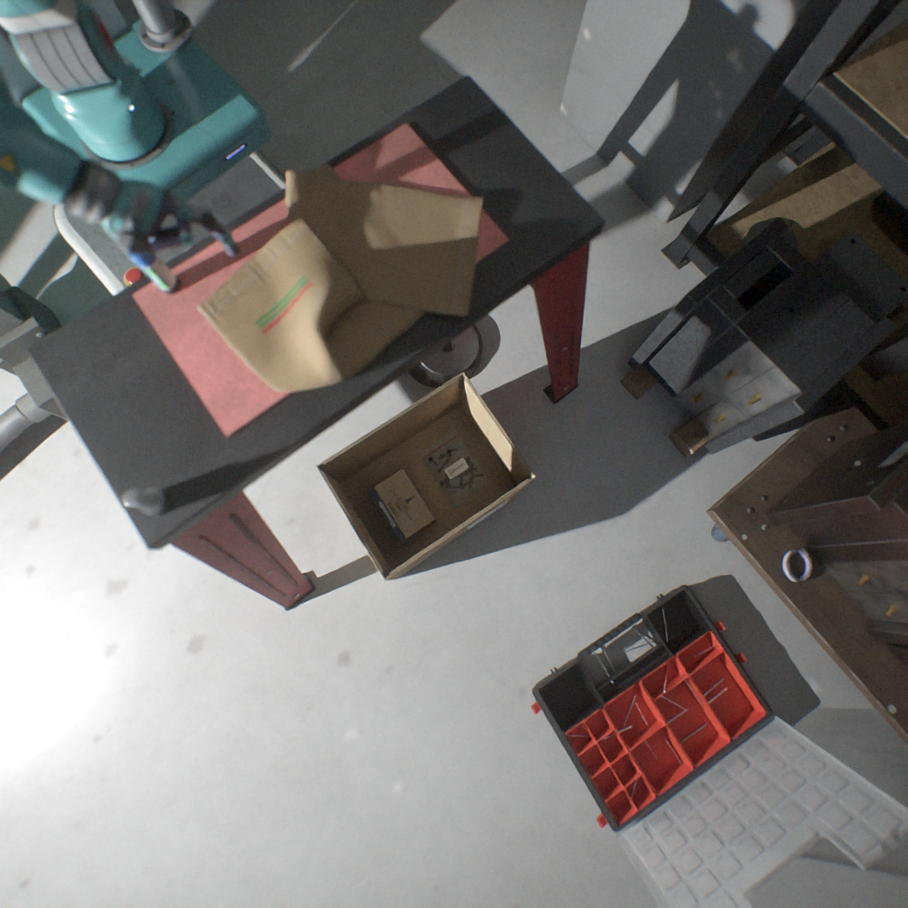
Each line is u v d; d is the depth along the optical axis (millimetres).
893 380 1305
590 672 1224
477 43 1658
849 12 842
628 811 1128
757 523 1163
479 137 857
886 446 1013
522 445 1351
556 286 914
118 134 874
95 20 773
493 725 1194
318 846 1131
